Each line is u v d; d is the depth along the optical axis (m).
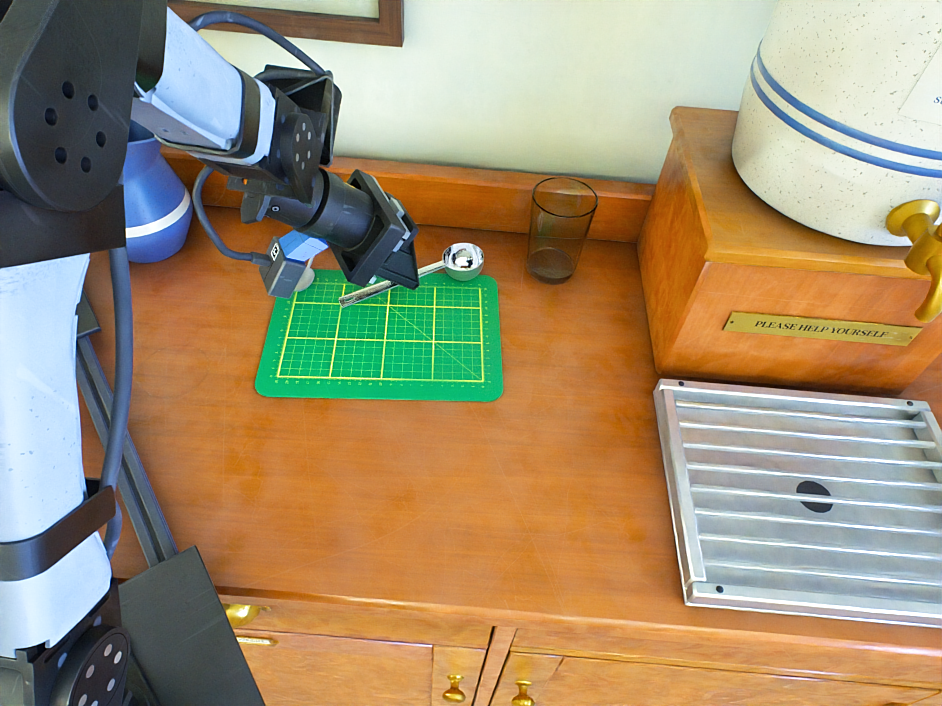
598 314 0.701
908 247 0.513
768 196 0.524
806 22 0.444
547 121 0.717
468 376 0.633
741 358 0.620
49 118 0.228
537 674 0.708
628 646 0.619
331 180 0.561
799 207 0.506
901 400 0.617
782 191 0.509
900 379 0.629
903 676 0.632
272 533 0.521
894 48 0.402
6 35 0.213
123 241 0.285
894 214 0.467
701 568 0.498
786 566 0.504
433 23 0.644
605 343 0.674
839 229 0.500
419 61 0.674
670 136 0.722
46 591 0.286
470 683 0.758
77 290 0.274
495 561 0.517
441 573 0.508
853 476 0.560
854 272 0.509
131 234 0.658
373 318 0.675
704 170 0.566
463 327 0.674
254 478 0.551
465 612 0.493
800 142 0.474
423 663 0.732
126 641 0.341
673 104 0.693
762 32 0.631
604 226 0.762
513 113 0.712
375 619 0.596
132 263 0.709
